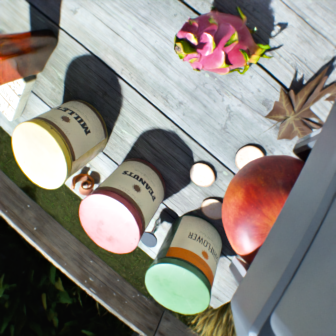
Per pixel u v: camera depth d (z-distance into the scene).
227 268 0.559
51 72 0.507
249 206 0.138
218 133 0.436
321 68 0.340
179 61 0.409
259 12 0.340
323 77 0.327
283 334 0.064
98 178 0.584
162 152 0.493
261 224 0.134
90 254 1.113
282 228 0.090
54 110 0.452
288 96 0.357
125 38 0.425
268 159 0.150
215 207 0.494
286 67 0.357
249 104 0.398
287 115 0.375
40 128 0.400
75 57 0.473
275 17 0.335
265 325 0.072
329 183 0.077
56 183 0.442
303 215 0.082
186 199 0.520
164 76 0.428
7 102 0.540
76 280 1.012
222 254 0.548
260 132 0.410
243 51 0.317
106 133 0.514
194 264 0.429
